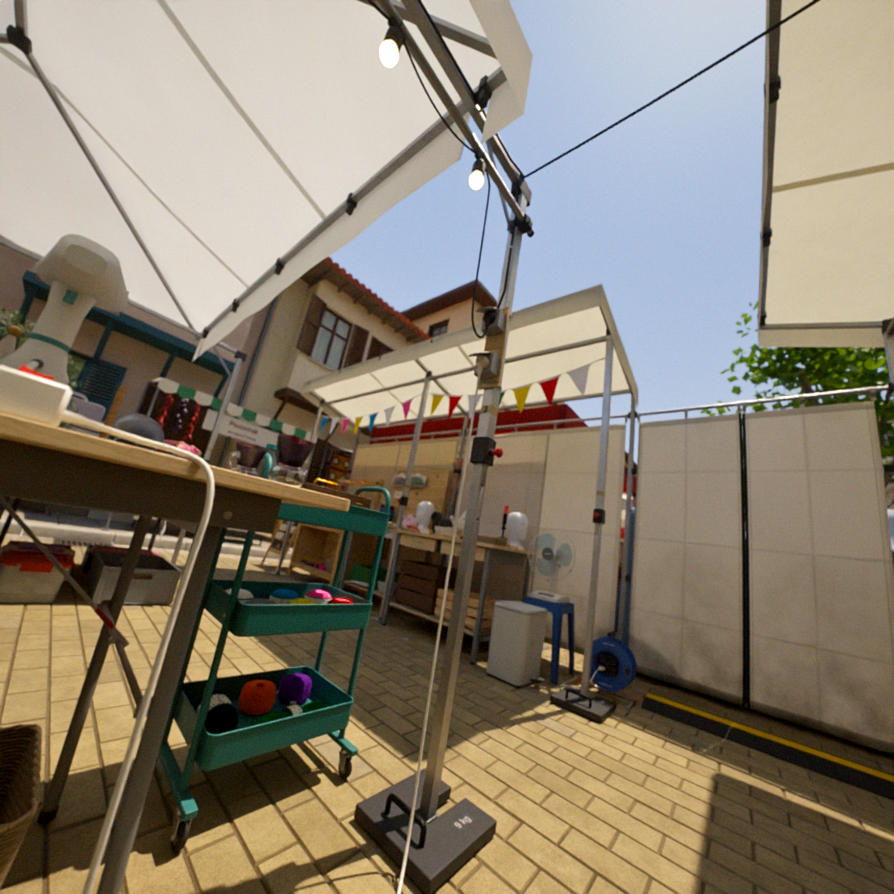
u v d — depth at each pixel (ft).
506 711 5.203
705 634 6.627
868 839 3.399
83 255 1.389
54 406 1.033
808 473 6.294
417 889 2.259
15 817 1.914
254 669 5.102
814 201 4.823
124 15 4.059
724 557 6.777
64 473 1.171
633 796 3.607
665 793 3.737
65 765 2.288
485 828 2.729
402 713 4.622
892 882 2.874
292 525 14.899
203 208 6.085
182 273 7.925
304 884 2.162
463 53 3.347
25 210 6.587
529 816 3.103
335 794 2.982
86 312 1.486
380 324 29.466
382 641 7.596
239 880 2.110
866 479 5.770
